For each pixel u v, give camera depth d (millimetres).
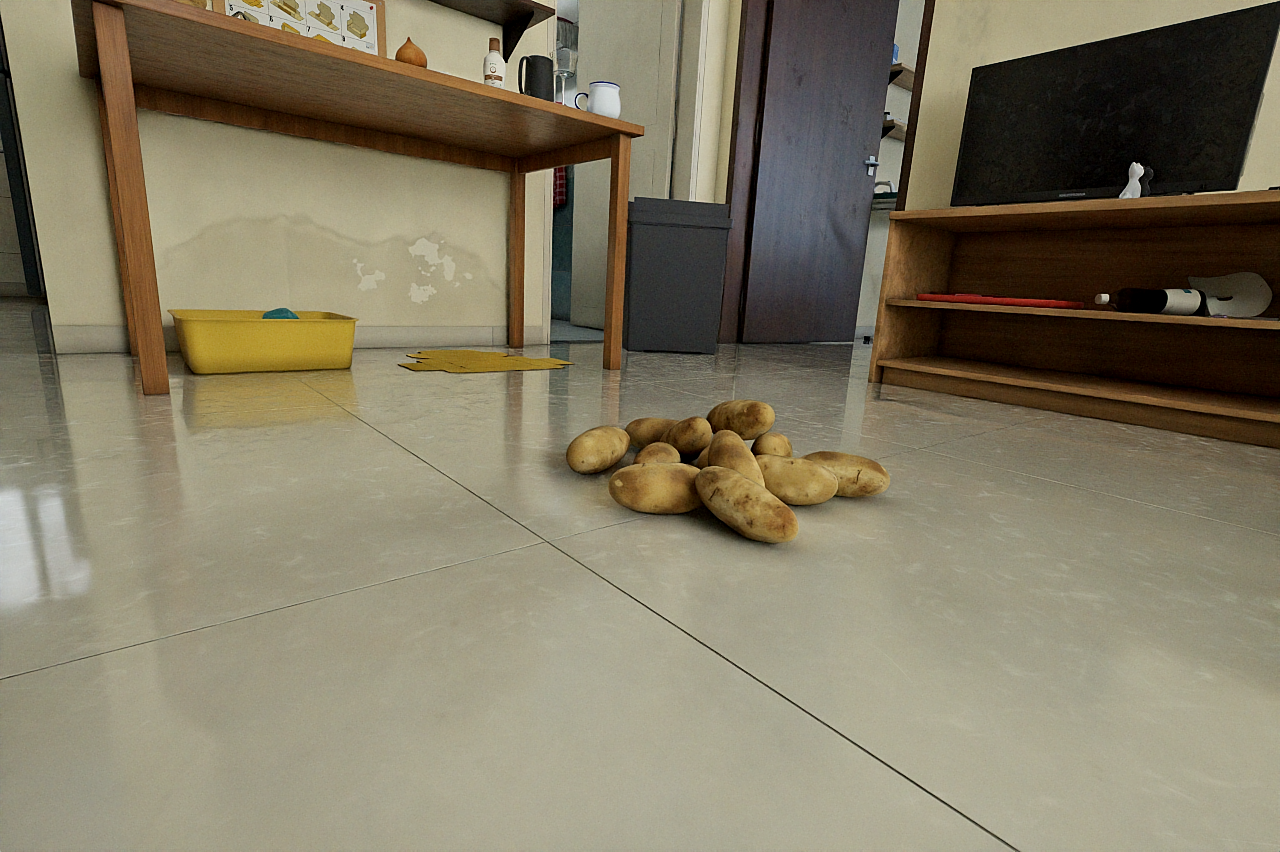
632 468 787
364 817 336
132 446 957
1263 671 526
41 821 325
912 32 3962
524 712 423
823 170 3378
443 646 492
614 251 1980
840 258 3596
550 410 1386
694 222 2569
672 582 619
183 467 875
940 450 1224
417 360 2012
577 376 1892
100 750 372
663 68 3096
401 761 375
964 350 2298
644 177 3276
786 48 3074
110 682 431
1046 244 2066
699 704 441
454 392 1529
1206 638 573
